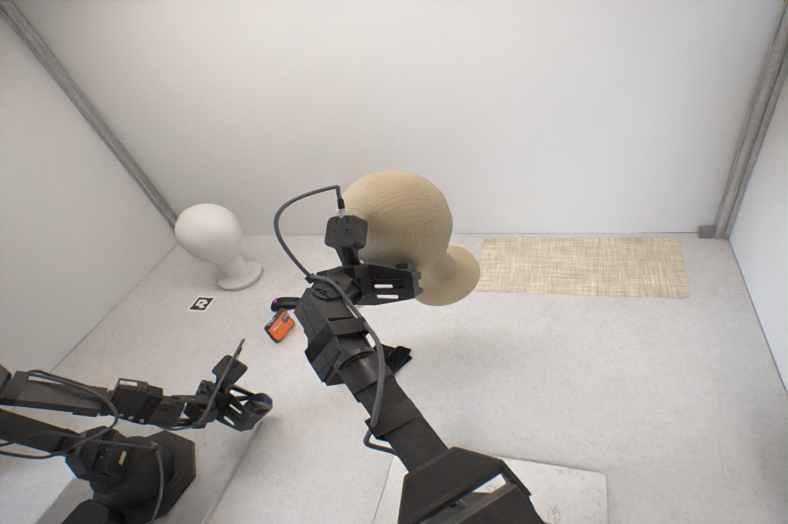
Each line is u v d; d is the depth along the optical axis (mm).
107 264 1442
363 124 1173
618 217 1190
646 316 998
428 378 996
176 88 1231
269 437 965
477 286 1182
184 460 936
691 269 1073
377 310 1196
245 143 1318
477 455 394
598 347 963
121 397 737
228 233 1262
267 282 1394
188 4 1044
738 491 707
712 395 831
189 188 1527
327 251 1452
